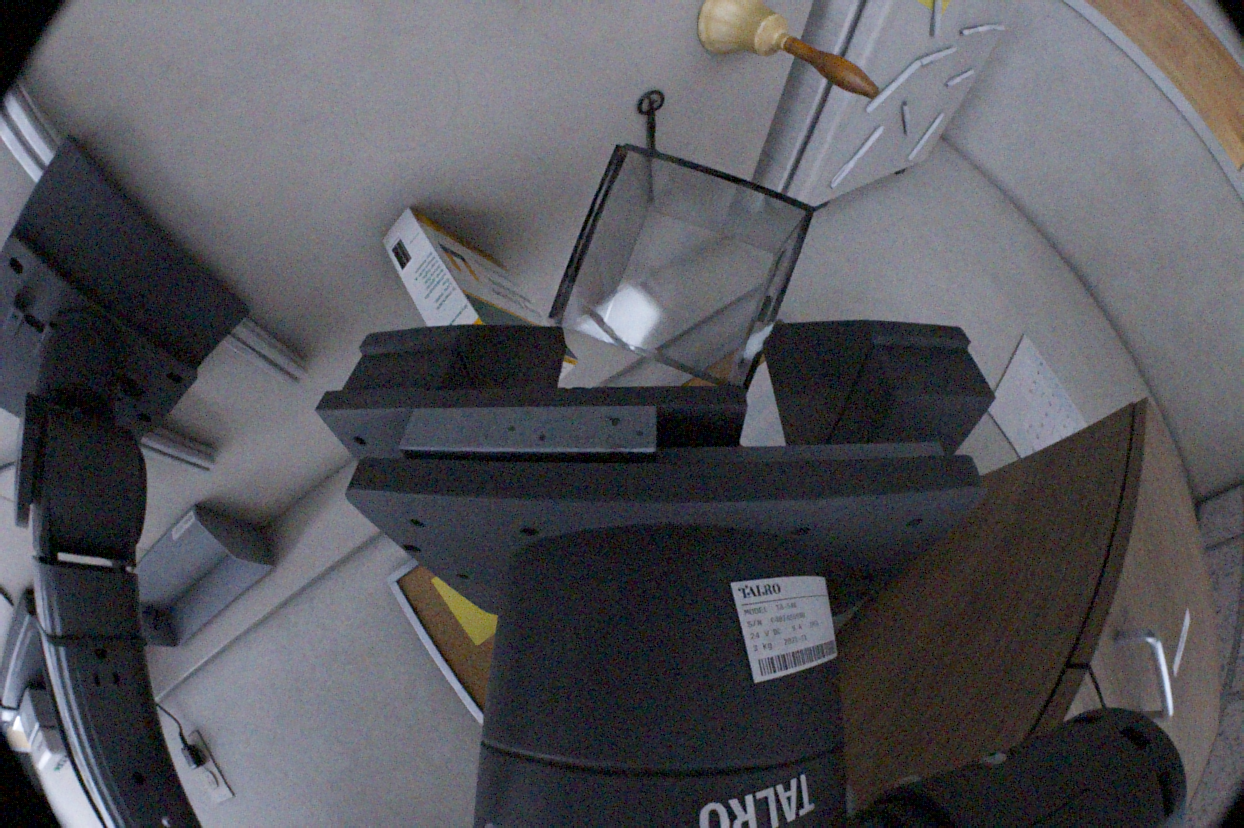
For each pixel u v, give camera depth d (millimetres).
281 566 393
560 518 57
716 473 55
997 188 985
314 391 336
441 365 77
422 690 383
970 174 976
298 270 238
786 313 629
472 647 402
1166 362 666
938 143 1026
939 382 68
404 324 363
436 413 64
